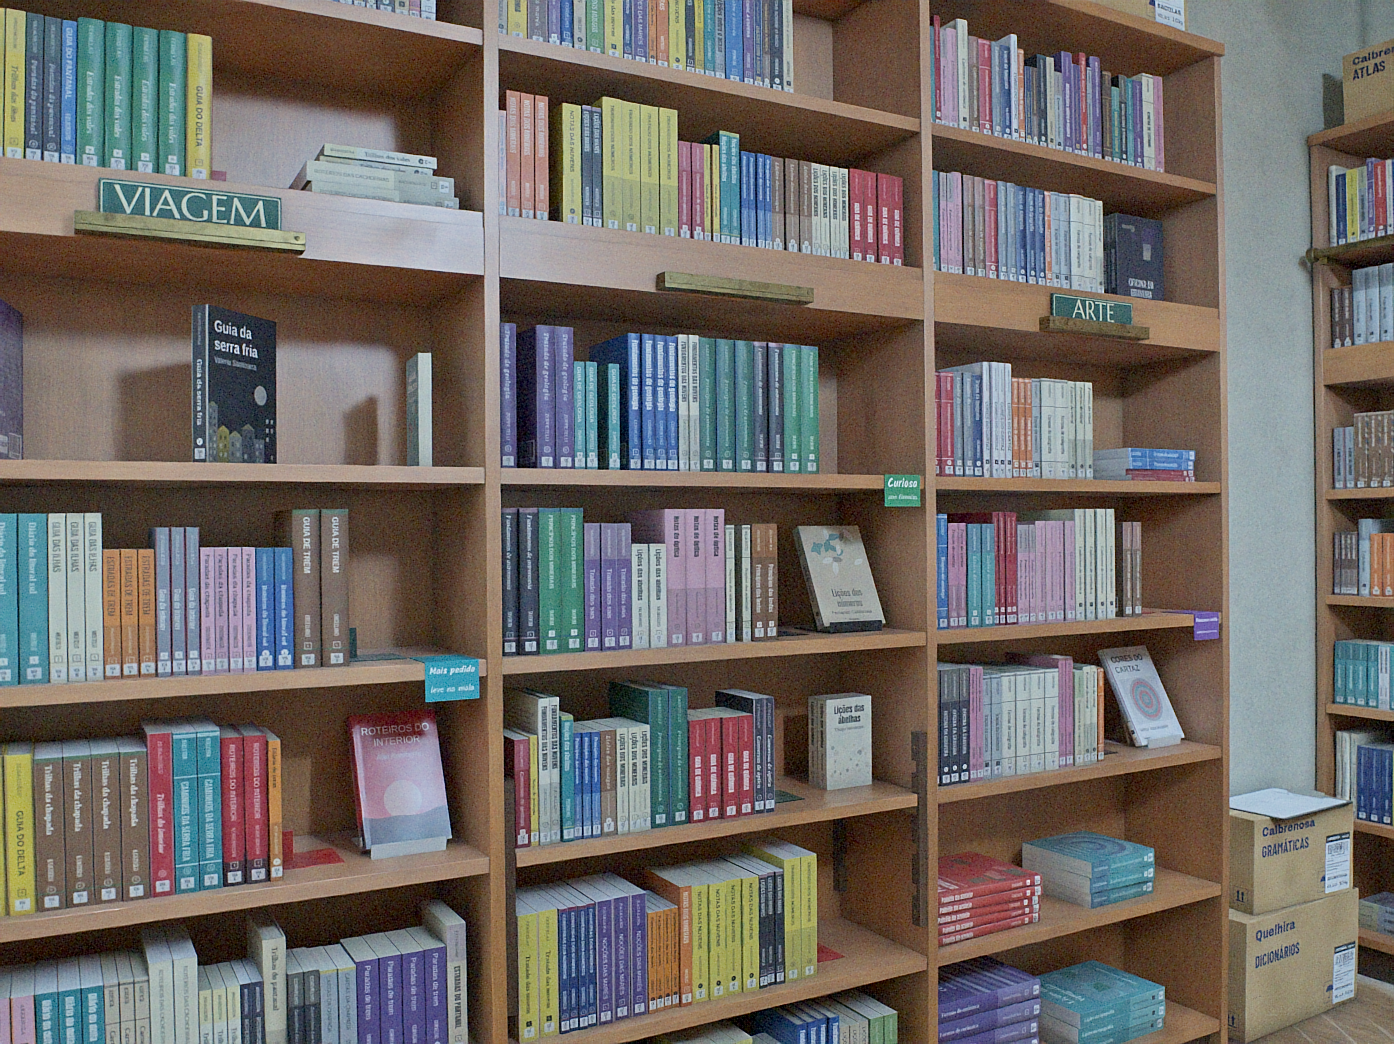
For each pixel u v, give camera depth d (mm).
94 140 1596
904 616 2321
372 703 2035
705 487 2086
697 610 2054
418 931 1906
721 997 2075
